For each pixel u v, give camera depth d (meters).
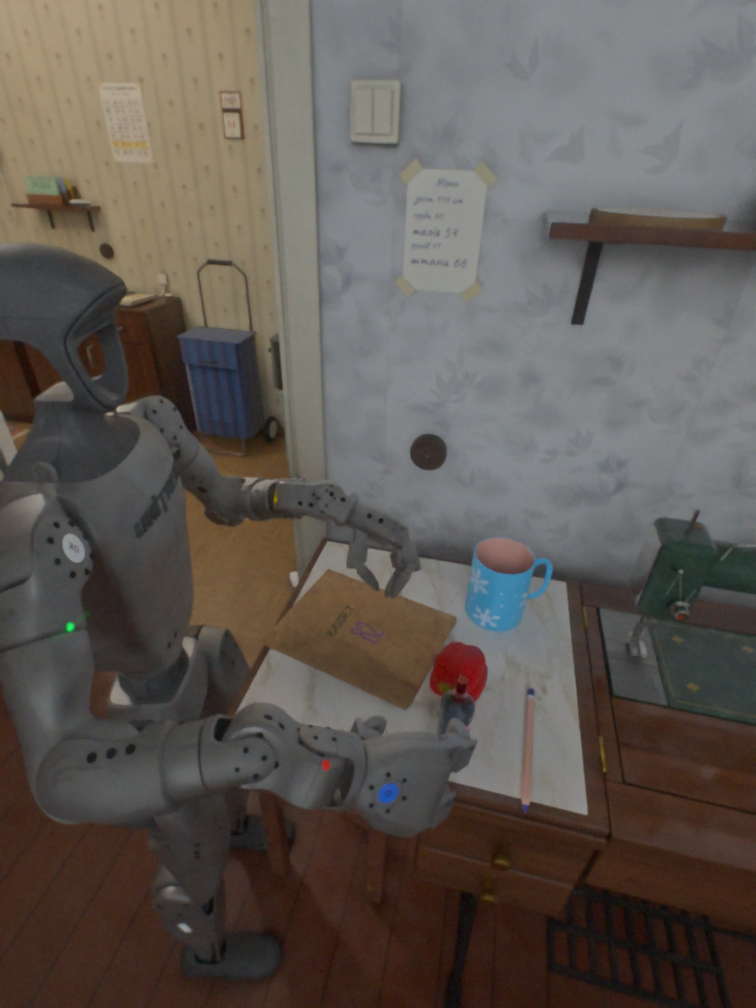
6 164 2.635
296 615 0.855
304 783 0.405
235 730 0.410
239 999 1.025
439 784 0.455
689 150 0.693
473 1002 1.032
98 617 0.560
